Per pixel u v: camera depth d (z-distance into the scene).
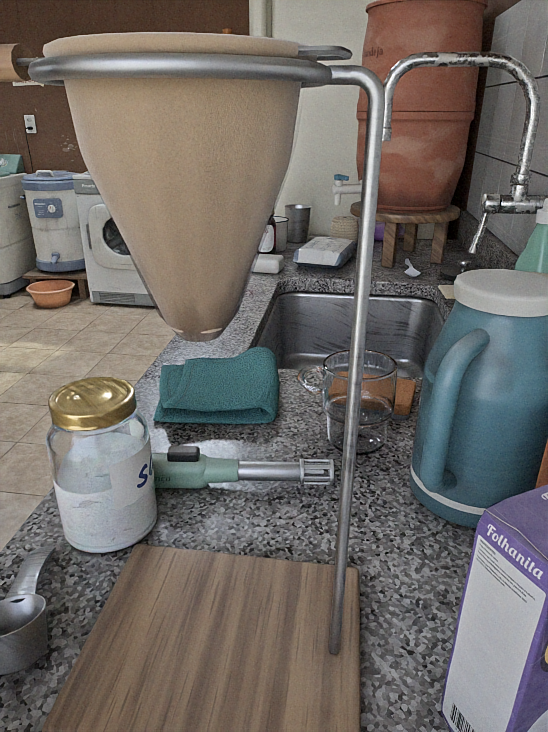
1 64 0.243
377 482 0.537
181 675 0.336
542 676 0.260
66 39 0.183
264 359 0.710
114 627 0.367
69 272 3.865
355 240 1.454
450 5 1.037
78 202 3.431
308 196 1.608
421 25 1.050
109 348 3.052
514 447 0.435
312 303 1.207
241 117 0.196
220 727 0.308
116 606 0.382
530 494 0.274
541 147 0.942
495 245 1.143
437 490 0.436
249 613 0.377
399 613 0.397
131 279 3.586
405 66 0.789
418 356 1.197
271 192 0.226
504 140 1.178
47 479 1.969
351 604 0.385
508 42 1.193
